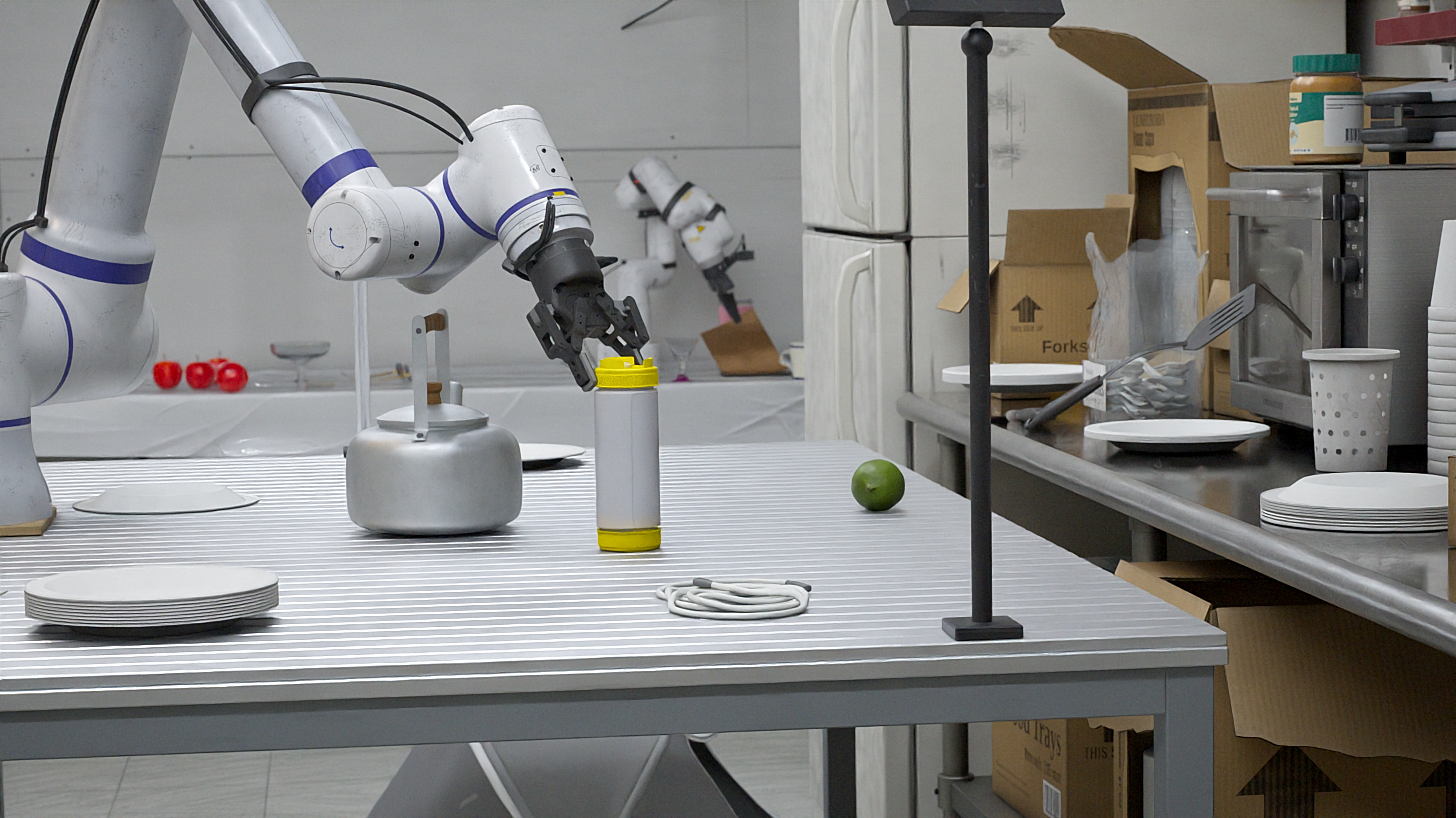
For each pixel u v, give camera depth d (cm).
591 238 333.9
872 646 259.3
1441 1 453.1
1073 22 480.7
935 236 480.6
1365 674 314.4
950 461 469.0
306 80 328.1
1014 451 394.3
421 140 771.9
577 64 775.6
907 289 481.7
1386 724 312.3
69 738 251.3
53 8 757.1
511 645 262.3
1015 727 449.1
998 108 480.2
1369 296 356.9
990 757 488.5
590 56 775.8
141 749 252.2
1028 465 386.6
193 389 727.2
